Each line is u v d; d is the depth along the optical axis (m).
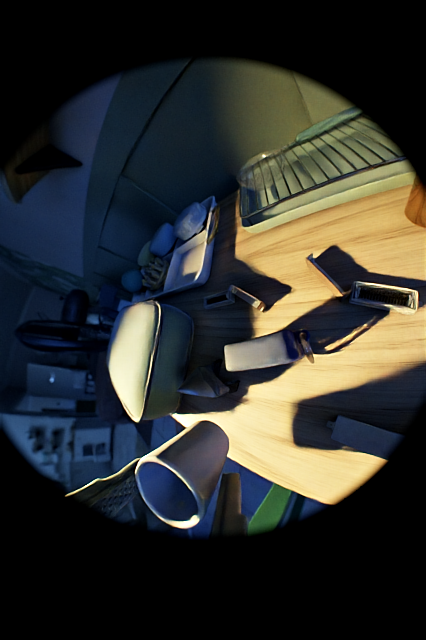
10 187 0.131
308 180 0.144
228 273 0.203
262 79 0.091
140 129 0.173
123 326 0.252
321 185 0.100
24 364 1.938
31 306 2.277
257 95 0.115
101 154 0.210
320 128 0.100
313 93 0.086
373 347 0.067
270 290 0.147
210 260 0.232
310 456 0.065
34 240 0.539
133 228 0.474
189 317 0.211
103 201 0.342
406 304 0.054
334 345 0.088
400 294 0.057
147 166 0.258
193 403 0.164
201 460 0.055
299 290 0.124
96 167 0.238
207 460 0.056
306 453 0.068
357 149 0.095
